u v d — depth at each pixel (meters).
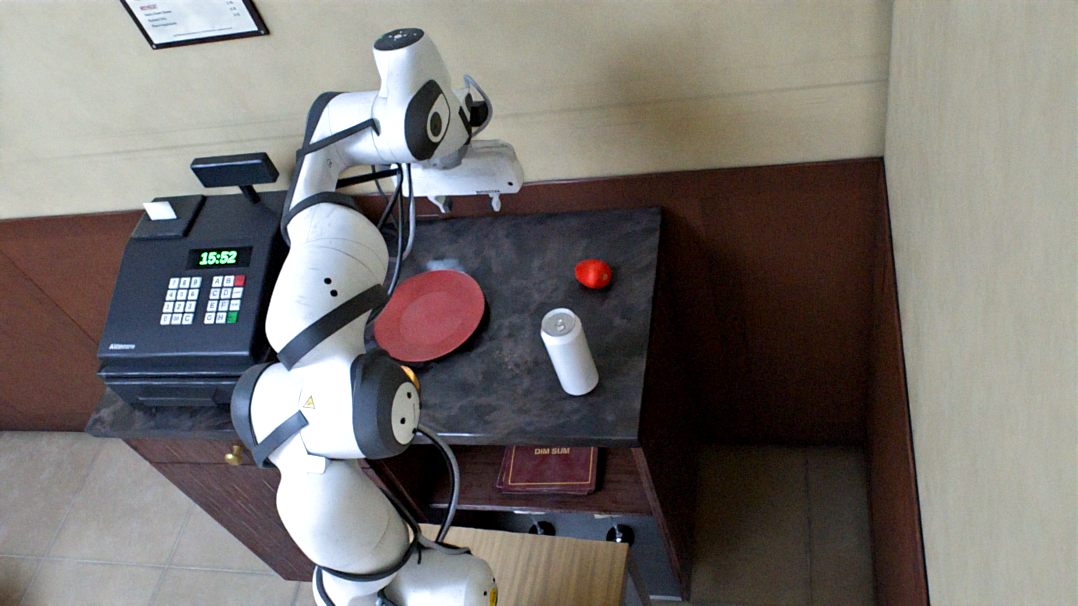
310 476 0.980
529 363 1.586
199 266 1.688
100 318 2.439
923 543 1.148
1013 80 0.586
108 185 1.991
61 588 2.667
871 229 1.714
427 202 1.853
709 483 2.363
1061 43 0.475
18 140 1.919
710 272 1.885
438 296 1.735
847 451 2.323
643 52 1.488
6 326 2.558
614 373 1.528
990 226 0.673
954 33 0.809
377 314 1.149
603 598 1.472
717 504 2.321
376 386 0.952
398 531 1.072
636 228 1.727
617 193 1.744
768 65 1.469
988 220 0.679
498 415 1.533
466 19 1.493
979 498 0.749
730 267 1.861
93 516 2.808
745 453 2.391
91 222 2.096
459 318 1.686
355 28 1.544
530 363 1.586
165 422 1.714
